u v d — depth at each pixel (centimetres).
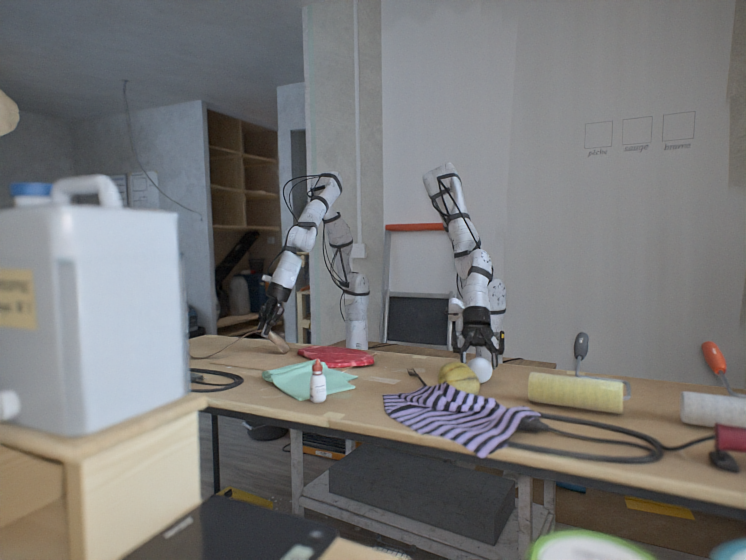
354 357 140.3
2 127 359.1
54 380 55.6
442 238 253.1
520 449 83.8
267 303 153.4
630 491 77.9
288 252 153.6
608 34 213.1
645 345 216.8
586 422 94.1
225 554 58.0
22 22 298.3
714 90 198.9
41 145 513.2
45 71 382.0
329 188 171.1
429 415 97.2
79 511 55.5
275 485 228.9
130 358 60.9
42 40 324.0
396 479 182.9
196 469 70.0
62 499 74.7
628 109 212.1
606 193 218.3
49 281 54.5
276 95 444.7
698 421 91.9
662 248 210.9
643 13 207.1
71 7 278.7
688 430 91.7
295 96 412.5
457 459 90.1
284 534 61.5
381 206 266.7
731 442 76.3
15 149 491.5
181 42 325.8
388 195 264.3
